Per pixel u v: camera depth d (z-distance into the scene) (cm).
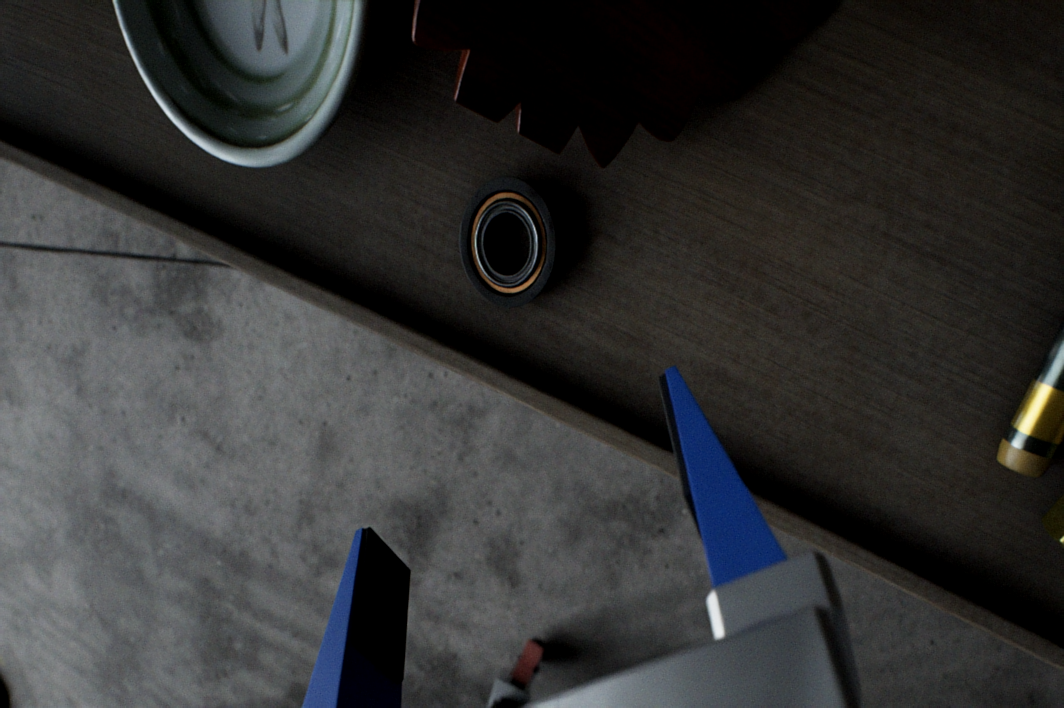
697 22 17.3
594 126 18.9
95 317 134.0
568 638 131.5
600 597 125.5
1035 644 22.3
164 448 142.9
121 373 137.9
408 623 142.4
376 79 22.0
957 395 20.7
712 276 21.5
